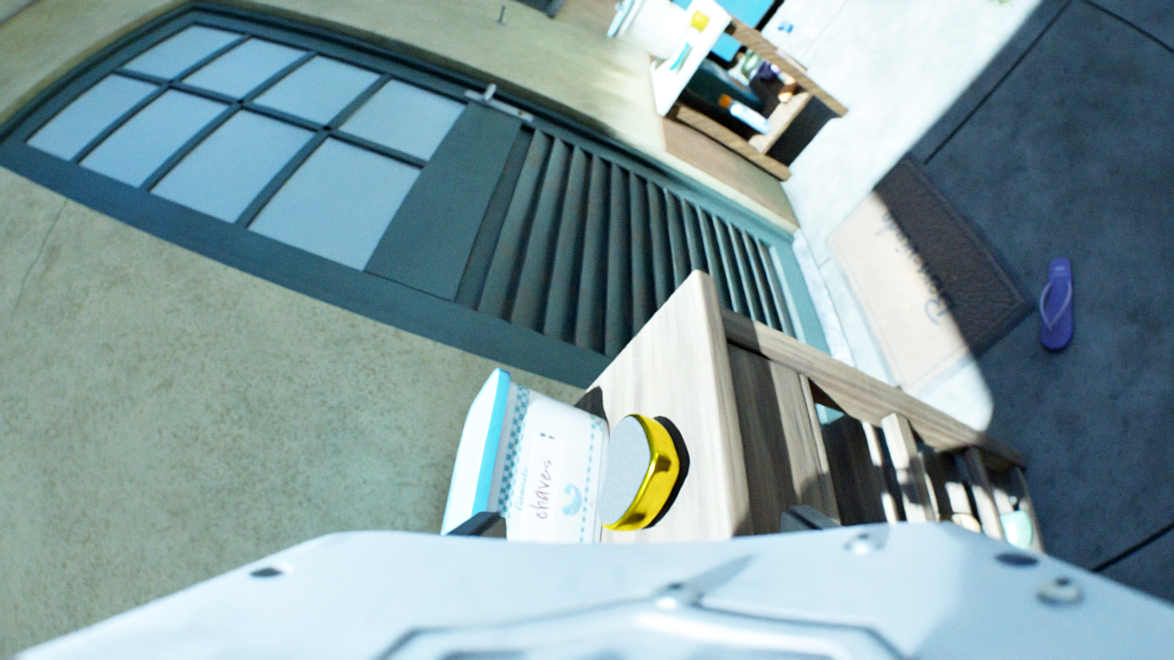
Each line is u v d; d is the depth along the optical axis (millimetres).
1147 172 431
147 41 617
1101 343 516
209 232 521
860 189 1246
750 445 285
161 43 656
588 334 796
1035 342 655
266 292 484
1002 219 778
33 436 215
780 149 1717
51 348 268
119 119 498
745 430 291
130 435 303
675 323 345
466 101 1056
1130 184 473
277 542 347
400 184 793
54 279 297
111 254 369
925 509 350
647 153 1294
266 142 683
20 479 182
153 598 239
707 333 303
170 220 489
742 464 248
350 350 507
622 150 1247
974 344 784
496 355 647
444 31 1156
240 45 795
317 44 917
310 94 816
